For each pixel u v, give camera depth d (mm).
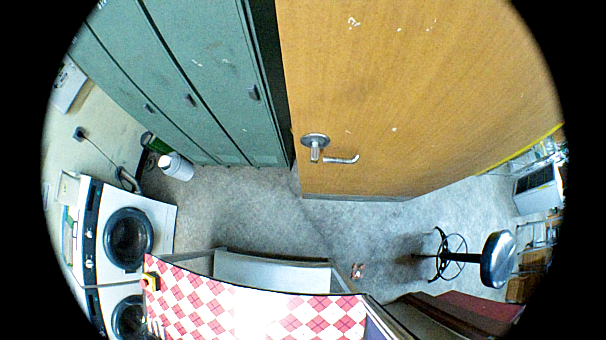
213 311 409
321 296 444
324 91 289
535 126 177
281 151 1076
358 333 379
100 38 177
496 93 177
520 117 189
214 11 277
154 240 977
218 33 343
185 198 1397
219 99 613
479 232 1163
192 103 593
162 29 276
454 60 164
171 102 594
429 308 700
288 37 191
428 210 1310
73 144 533
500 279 376
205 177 1474
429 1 101
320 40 193
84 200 399
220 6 267
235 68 474
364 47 193
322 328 396
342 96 297
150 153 1600
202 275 471
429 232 1235
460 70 176
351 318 406
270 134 881
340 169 666
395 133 389
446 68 184
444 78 203
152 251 927
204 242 1252
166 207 1182
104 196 560
